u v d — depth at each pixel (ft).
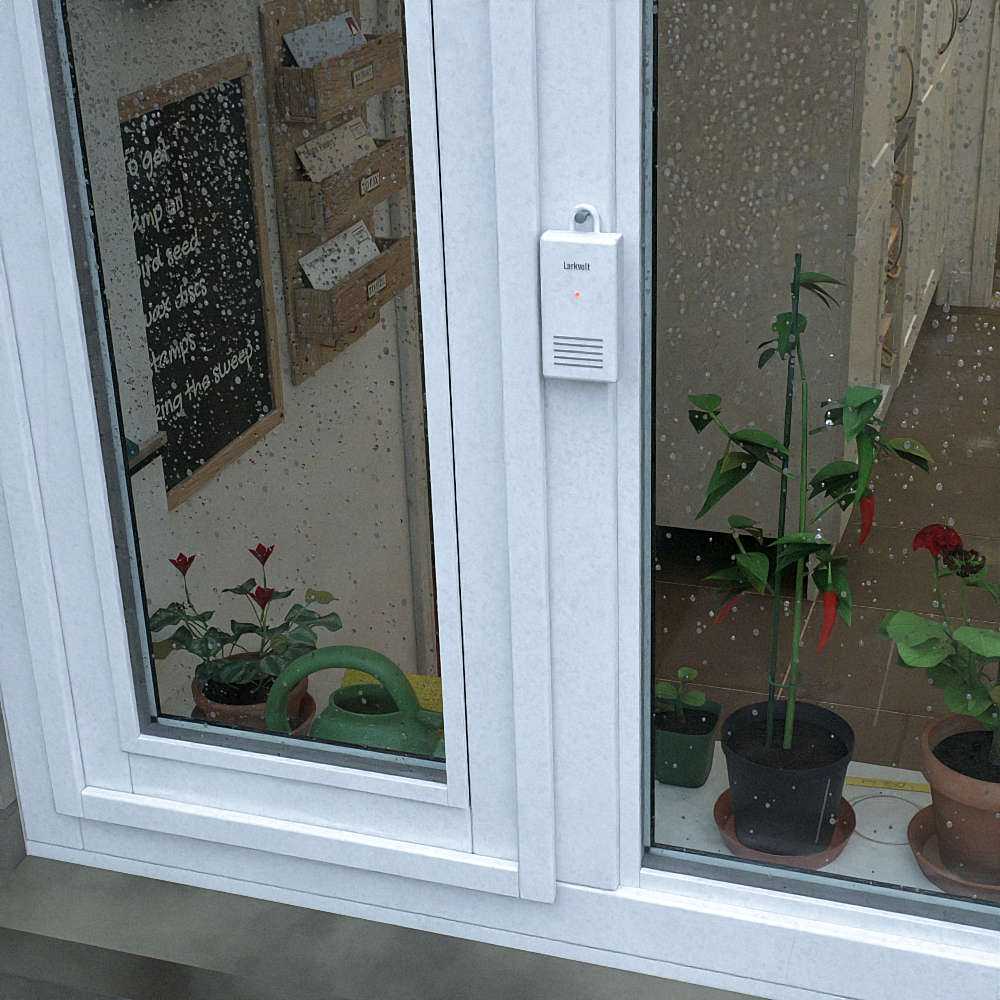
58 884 5.202
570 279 3.888
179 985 4.901
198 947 4.918
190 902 5.094
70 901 5.129
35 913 5.090
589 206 3.867
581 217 3.850
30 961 5.066
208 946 4.920
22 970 5.093
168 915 5.048
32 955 5.053
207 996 4.881
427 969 4.786
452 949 4.852
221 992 4.856
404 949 4.863
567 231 3.901
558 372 3.990
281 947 4.898
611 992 4.669
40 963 5.055
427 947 4.865
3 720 5.147
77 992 5.422
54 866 5.279
